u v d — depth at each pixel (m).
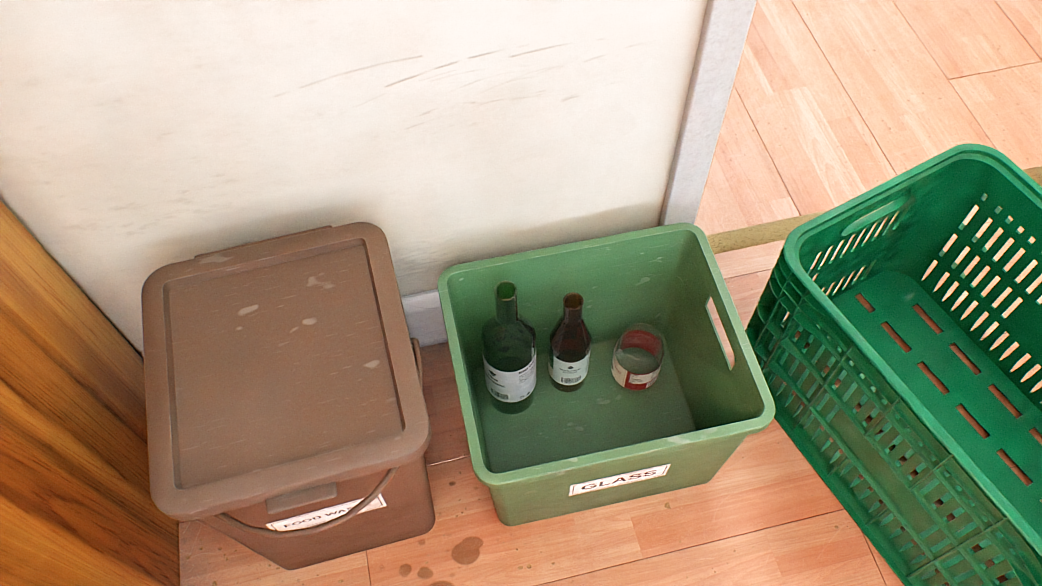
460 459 1.215
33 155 0.829
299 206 0.986
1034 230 1.093
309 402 0.867
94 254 0.973
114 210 0.920
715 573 1.127
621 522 1.164
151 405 0.857
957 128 1.527
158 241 0.980
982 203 1.150
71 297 0.977
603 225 1.170
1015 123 1.531
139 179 0.889
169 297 0.936
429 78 0.864
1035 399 1.221
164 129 0.839
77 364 0.956
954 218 1.207
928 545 1.042
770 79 1.599
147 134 0.840
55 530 0.827
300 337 0.907
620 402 1.254
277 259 0.954
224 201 0.949
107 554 0.930
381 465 0.829
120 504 0.993
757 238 1.405
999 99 1.562
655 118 1.002
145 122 0.826
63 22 0.714
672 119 1.011
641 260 1.143
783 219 1.428
